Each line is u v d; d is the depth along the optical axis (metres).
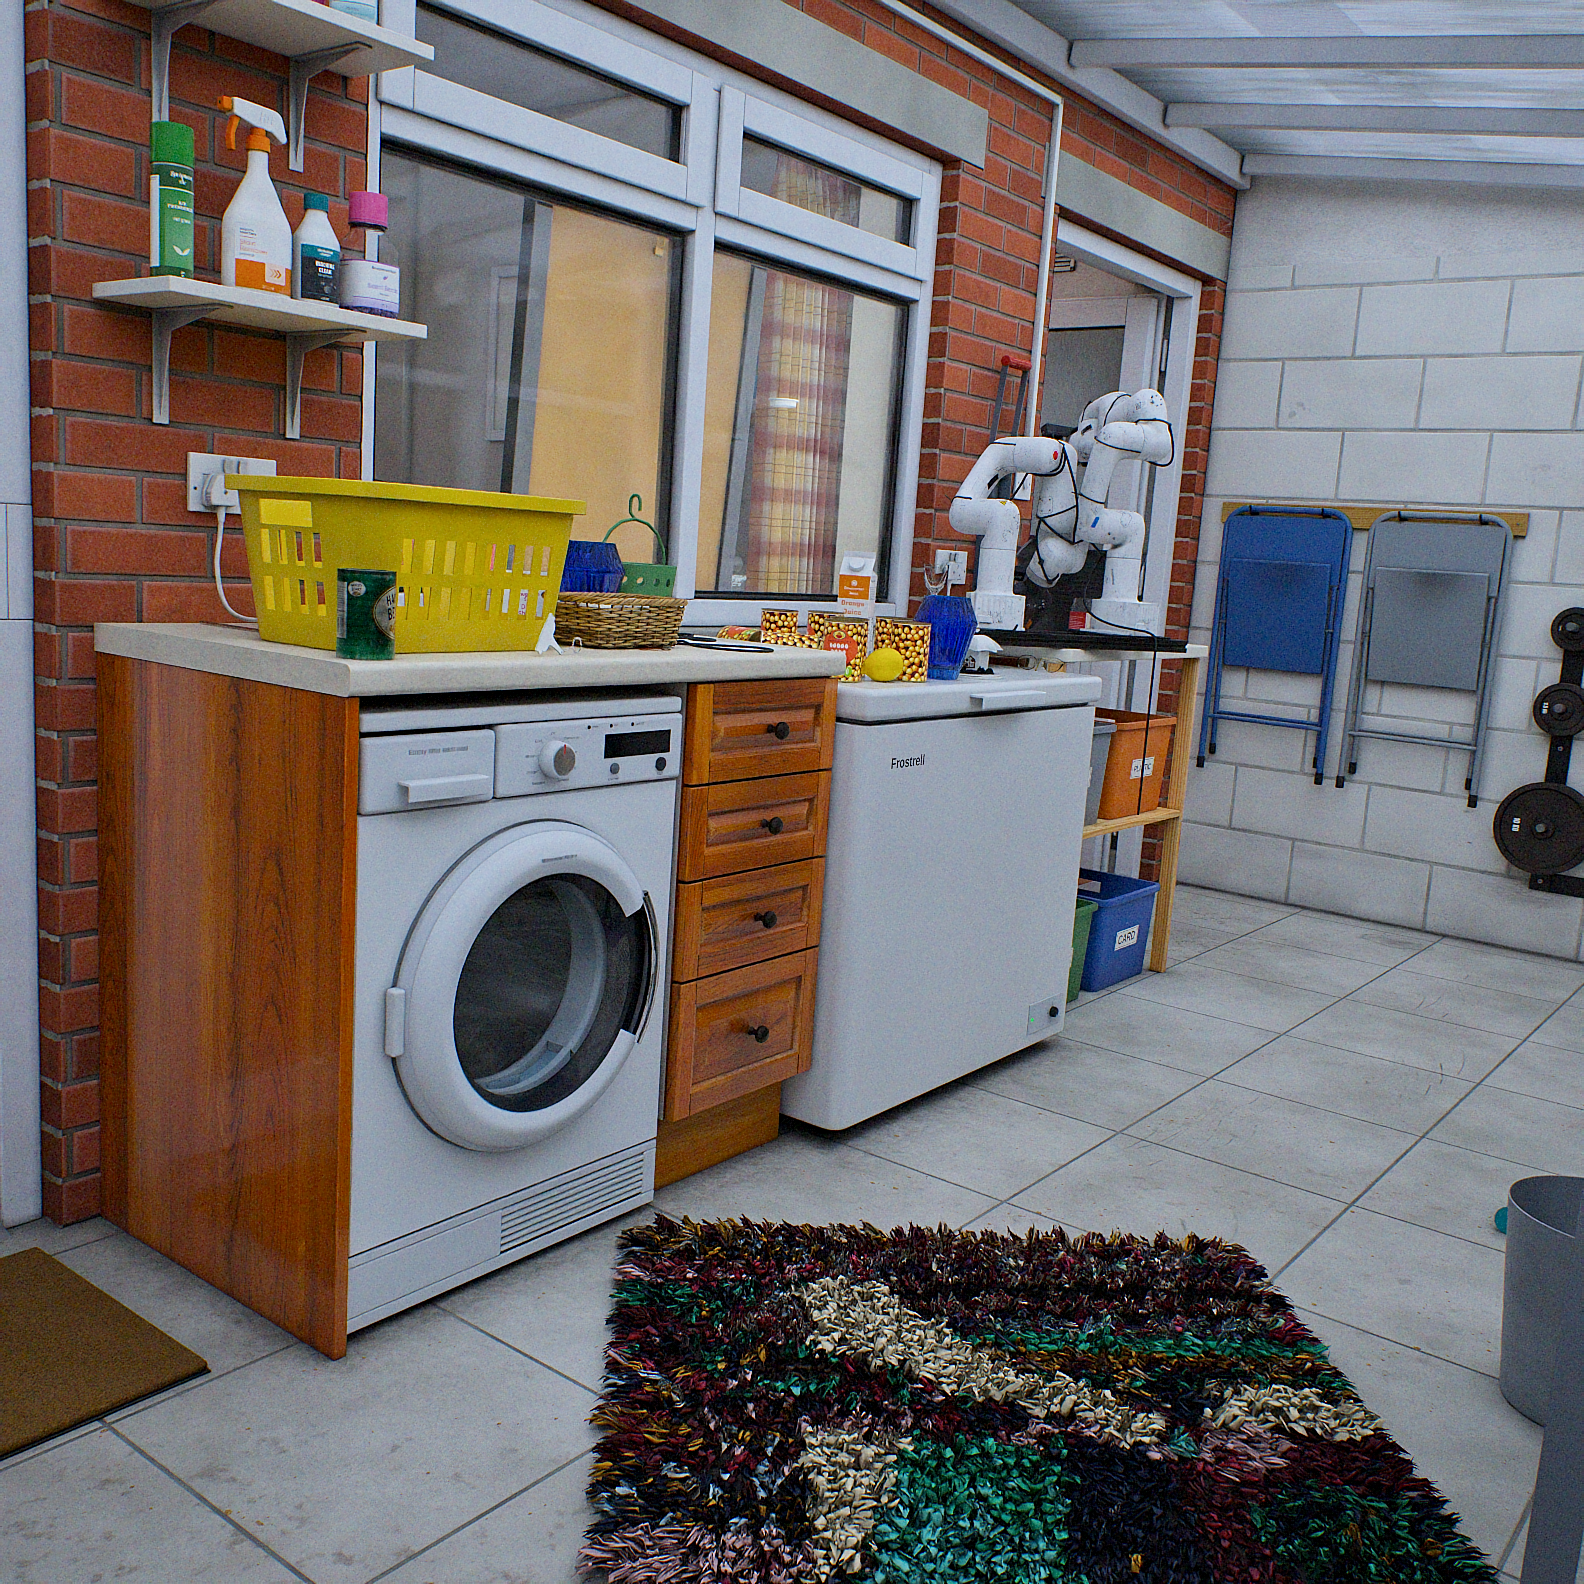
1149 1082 3.241
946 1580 1.586
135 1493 1.671
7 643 2.120
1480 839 4.711
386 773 1.896
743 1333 2.062
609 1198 2.373
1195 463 5.084
